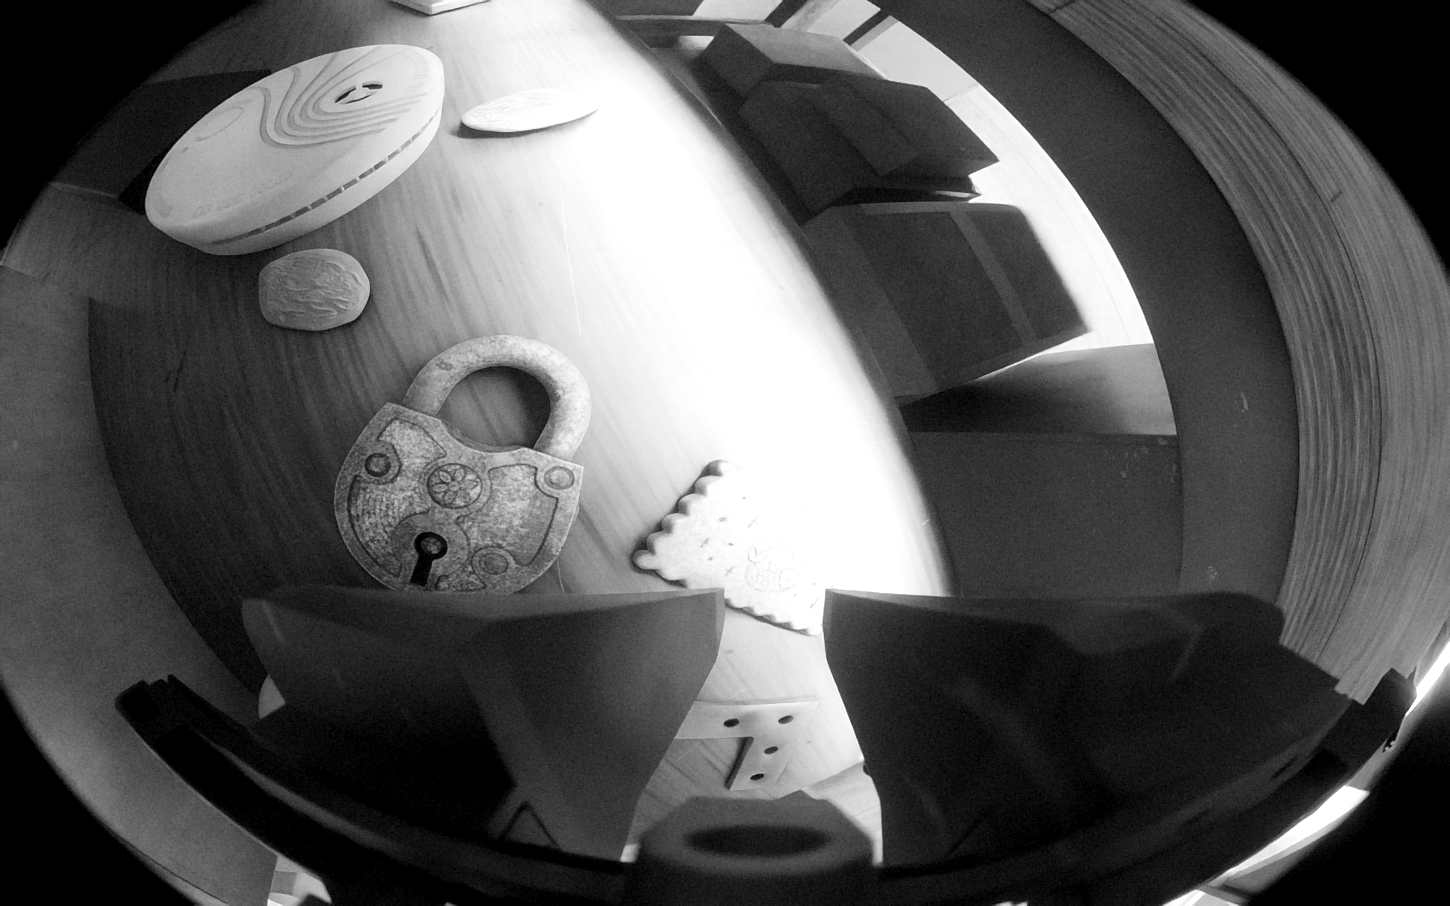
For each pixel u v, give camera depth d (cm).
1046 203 124.9
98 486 6.2
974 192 71.3
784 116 60.9
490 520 10.9
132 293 6.4
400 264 10.7
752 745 15.1
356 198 9.1
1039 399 57.0
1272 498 12.6
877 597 6.9
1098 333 133.3
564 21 9.7
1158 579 35.3
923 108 54.1
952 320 62.1
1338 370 5.9
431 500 10.4
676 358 13.6
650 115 12.2
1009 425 50.1
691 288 13.5
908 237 59.1
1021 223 67.8
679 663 7.0
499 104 9.7
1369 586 5.4
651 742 5.8
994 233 65.1
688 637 7.4
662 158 12.6
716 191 13.4
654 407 13.5
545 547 11.3
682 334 13.5
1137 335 145.7
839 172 62.6
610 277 12.7
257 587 9.9
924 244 60.1
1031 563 53.3
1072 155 12.6
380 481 9.9
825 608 9.8
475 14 7.9
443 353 10.5
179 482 8.6
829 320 15.0
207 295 8.2
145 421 7.8
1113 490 38.0
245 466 9.6
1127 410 39.5
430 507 10.4
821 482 15.3
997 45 9.1
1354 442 6.0
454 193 10.8
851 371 15.3
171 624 7.5
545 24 9.5
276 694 7.2
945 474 61.1
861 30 55.3
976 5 6.8
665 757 14.5
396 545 10.1
